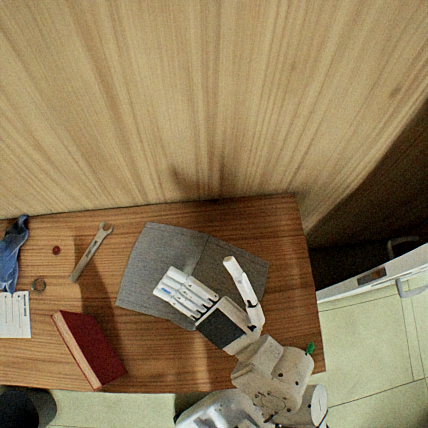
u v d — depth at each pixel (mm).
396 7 313
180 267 795
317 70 445
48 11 286
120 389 671
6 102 417
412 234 1565
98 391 664
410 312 1531
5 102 416
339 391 1364
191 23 349
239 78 459
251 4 324
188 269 792
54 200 793
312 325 744
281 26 360
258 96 503
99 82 429
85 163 642
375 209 1149
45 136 529
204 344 727
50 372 676
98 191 776
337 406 1327
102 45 361
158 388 676
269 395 368
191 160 685
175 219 868
